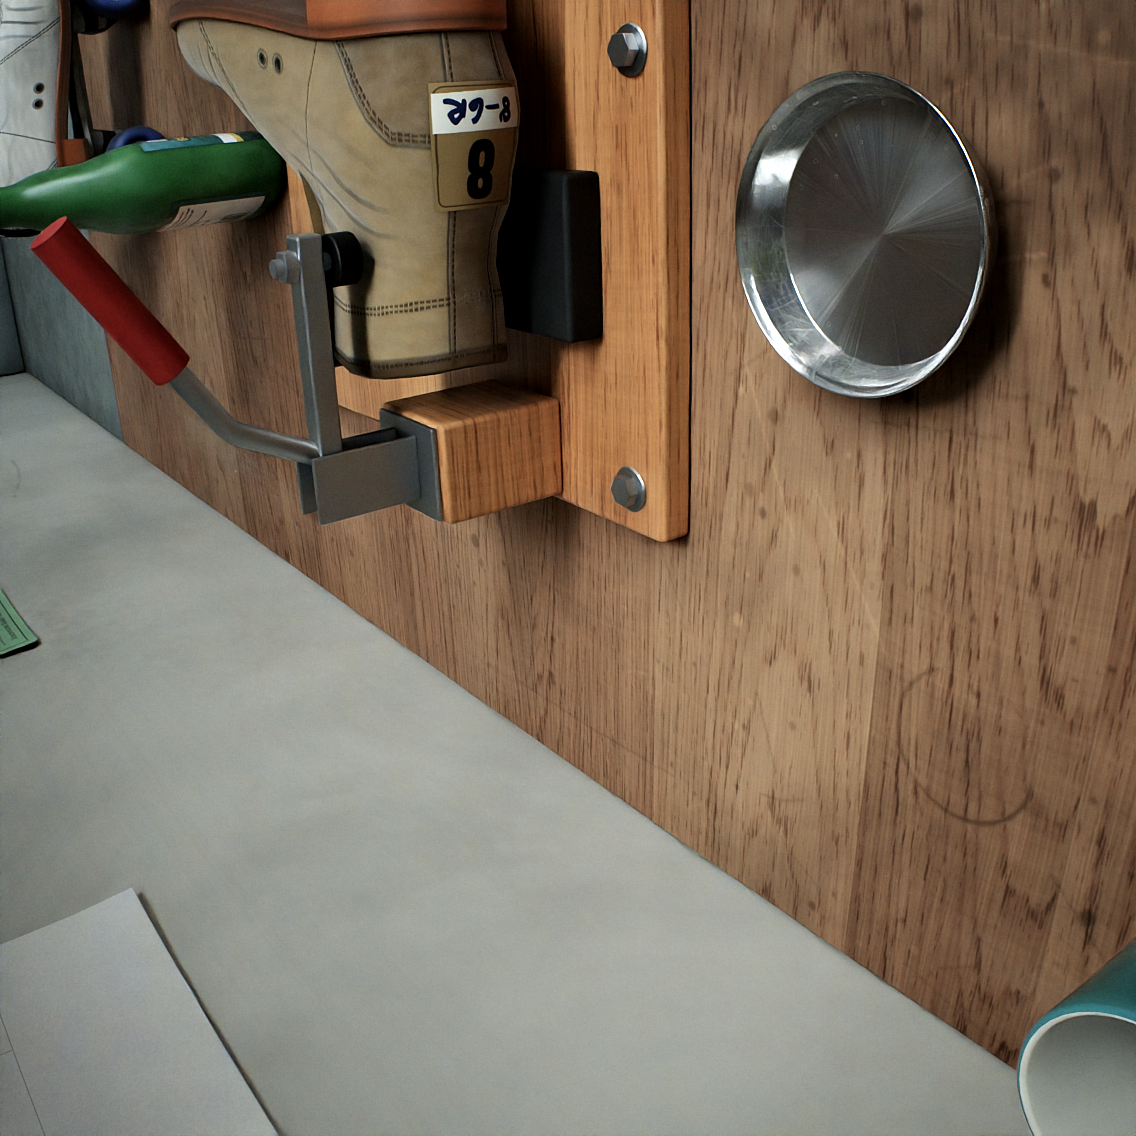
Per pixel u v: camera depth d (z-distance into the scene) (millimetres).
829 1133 438
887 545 440
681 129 456
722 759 565
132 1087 463
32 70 881
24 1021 498
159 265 1063
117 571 993
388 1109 457
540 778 680
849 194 392
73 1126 444
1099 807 391
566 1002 512
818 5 390
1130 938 393
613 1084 467
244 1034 497
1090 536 366
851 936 521
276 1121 452
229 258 910
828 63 395
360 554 855
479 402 557
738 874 580
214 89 846
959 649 425
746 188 409
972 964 462
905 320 388
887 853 487
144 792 676
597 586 611
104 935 552
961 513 407
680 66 445
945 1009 482
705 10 433
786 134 393
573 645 648
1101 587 368
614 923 560
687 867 598
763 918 559
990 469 391
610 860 606
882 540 442
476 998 516
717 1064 474
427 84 441
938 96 363
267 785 681
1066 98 327
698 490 523
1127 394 341
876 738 474
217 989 523
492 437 541
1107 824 390
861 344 407
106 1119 448
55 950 542
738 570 516
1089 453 358
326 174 497
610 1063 478
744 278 422
